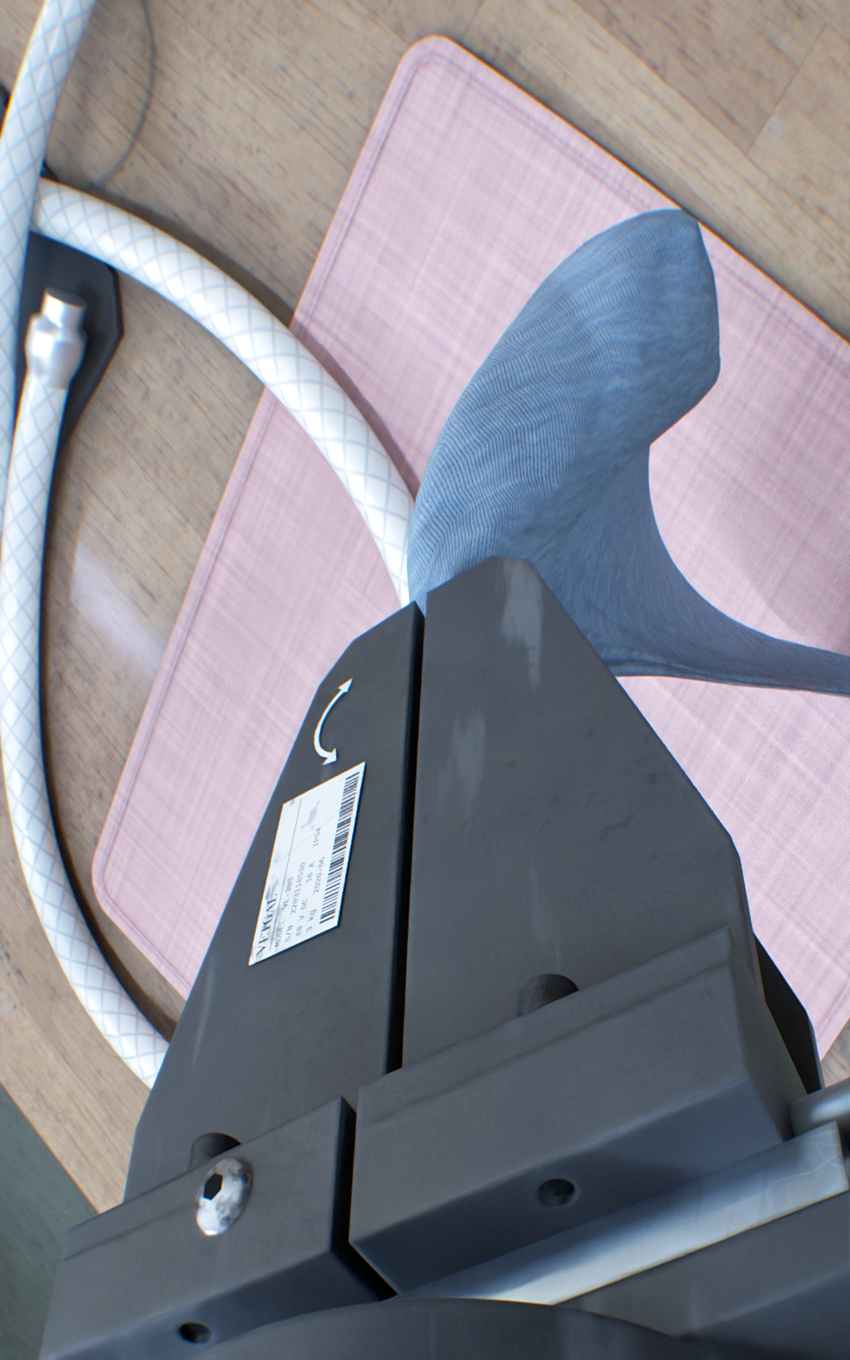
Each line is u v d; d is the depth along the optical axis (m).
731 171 0.360
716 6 0.349
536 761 0.127
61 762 0.510
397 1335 0.078
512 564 0.151
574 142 0.372
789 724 0.390
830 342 0.358
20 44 0.442
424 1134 0.097
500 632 0.144
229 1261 0.100
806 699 0.386
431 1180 0.094
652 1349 0.082
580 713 0.128
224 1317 0.101
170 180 0.431
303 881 0.136
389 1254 0.096
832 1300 0.082
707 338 0.208
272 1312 0.101
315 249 0.416
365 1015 0.119
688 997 0.091
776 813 0.398
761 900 0.406
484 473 0.170
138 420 0.459
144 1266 0.106
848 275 0.355
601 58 0.366
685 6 0.353
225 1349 0.082
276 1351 0.079
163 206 0.435
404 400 0.413
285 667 0.454
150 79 0.425
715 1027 0.088
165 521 0.464
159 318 0.446
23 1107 0.566
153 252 0.418
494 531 0.166
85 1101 0.549
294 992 0.127
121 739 0.495
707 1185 0.090
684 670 0.209
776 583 0.381
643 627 0.265
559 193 0.377
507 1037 0.098
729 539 0.383
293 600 0.446
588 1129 0.089
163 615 0.474
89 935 0.516
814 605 0.378
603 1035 0.093
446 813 0.130
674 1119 0.087
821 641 0.380
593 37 0.365
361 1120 0.101
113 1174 0.552
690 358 0.201
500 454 0.171
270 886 0.139
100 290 0.448
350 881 0.132
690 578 0.391
